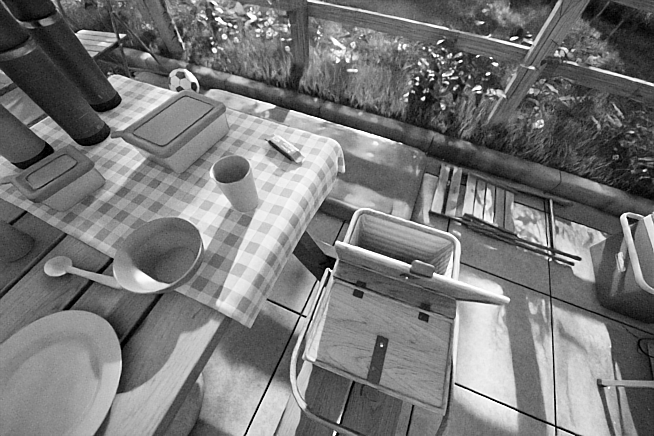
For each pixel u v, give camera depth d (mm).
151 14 1909
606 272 1213
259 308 489
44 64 449
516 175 1583
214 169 434
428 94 1789
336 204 1332
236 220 490
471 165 1659
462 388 993
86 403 322
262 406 934
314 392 594
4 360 333
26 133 506
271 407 934
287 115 1715
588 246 1374
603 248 1278
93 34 1571
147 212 492
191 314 395
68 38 522
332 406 581
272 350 1038
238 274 428
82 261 432
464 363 1041
